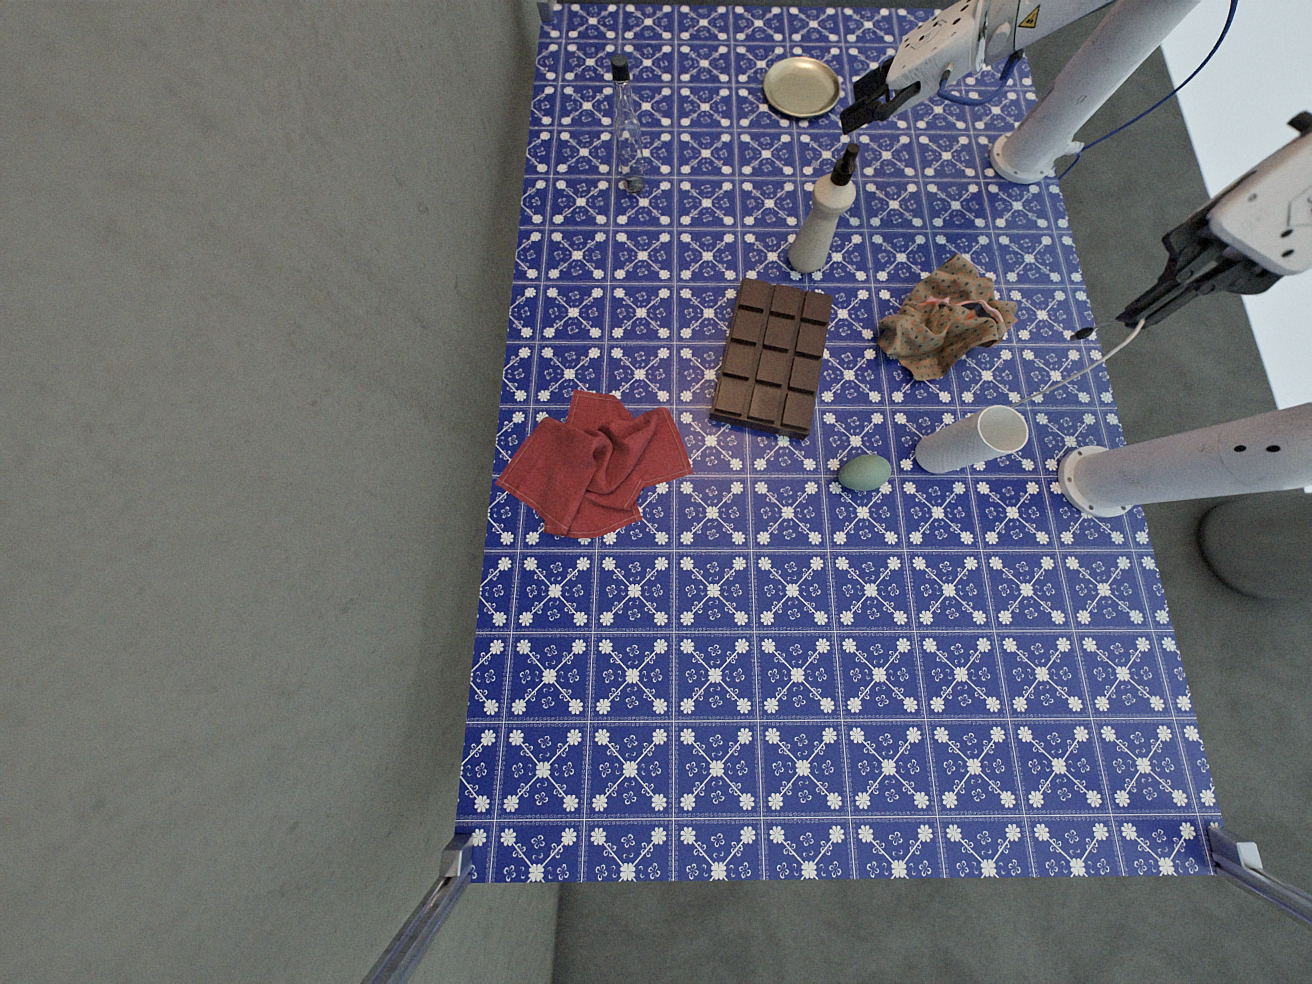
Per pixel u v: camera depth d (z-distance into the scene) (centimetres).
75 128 20.9
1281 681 130.6
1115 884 117.8
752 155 65.7
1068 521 52.9
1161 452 43.6
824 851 44.4
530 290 59.6
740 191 64.0
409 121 45.5
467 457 59.8
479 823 44.6
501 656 48.4
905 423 55.6
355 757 40.3
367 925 42.6
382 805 44.3
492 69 64.1
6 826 19.3
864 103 49.6
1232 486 39.0
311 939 35.9
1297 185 27.5
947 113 68.1
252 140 29.3
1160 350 156.8
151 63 23.7
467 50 56.8
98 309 21.8
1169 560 138.8
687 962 112.5
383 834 44.5
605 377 56.7
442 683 55.0
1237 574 131.0
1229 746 126.2
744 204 63.5
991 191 64.6
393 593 45.1
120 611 23.0
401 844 47.6
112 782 22.9
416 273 47.4
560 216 62.6
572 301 59.3
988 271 61.3
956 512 53.0
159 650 24.8
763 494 53.2
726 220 62.8
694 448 54.5
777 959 112.9
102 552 22.3
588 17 72.1
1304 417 33.7
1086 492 51.9
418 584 49.4
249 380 29.5
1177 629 133.8
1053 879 117.9
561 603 49.9
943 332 52.3
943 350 56.0
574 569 50.8
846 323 59.0
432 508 51.7
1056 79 55.7
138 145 23.2
